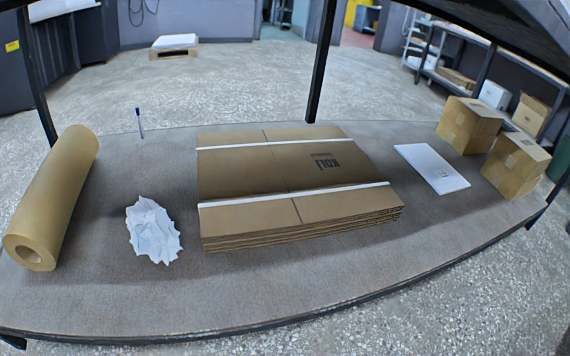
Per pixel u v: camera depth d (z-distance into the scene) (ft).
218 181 2.310
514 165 2.815
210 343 1.997
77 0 4.806
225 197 2.164
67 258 1.645
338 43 13.741
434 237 2.341
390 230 2.373
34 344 1.425
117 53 9.596
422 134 4.181
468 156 3.838
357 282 1.908
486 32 3.471
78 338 1.235
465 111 3.583
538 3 0.539
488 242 2.385
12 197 2.739
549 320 2.059
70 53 6.913
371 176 2.632
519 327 2.086
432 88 9.891
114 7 7.867
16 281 1.309
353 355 2.026
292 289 1.819
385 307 2.444
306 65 9.236
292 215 2.096
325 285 1.869
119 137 3.087
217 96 6.093
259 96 6.314
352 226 2.269
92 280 1.570
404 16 13.344
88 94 5.868
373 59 12.366
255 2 11.132
